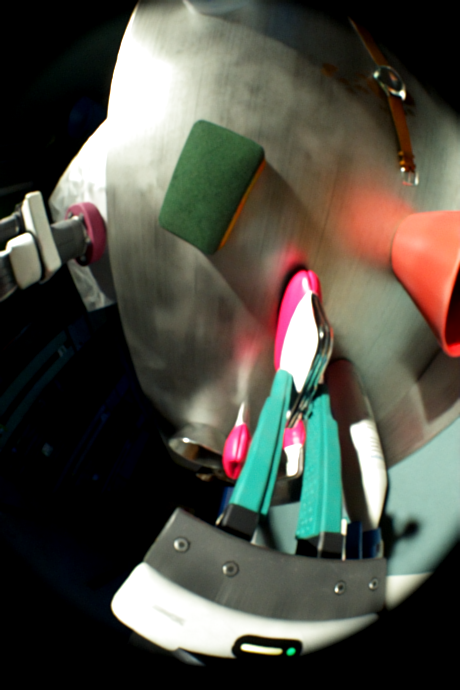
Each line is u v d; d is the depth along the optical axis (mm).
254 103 86
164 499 4391
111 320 1703
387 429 215
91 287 480
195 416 377
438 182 53
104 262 413
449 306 75
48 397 929
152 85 79
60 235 255
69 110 431
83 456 1339
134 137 116
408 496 106
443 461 75
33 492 1073
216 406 327
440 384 123
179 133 112
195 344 250
